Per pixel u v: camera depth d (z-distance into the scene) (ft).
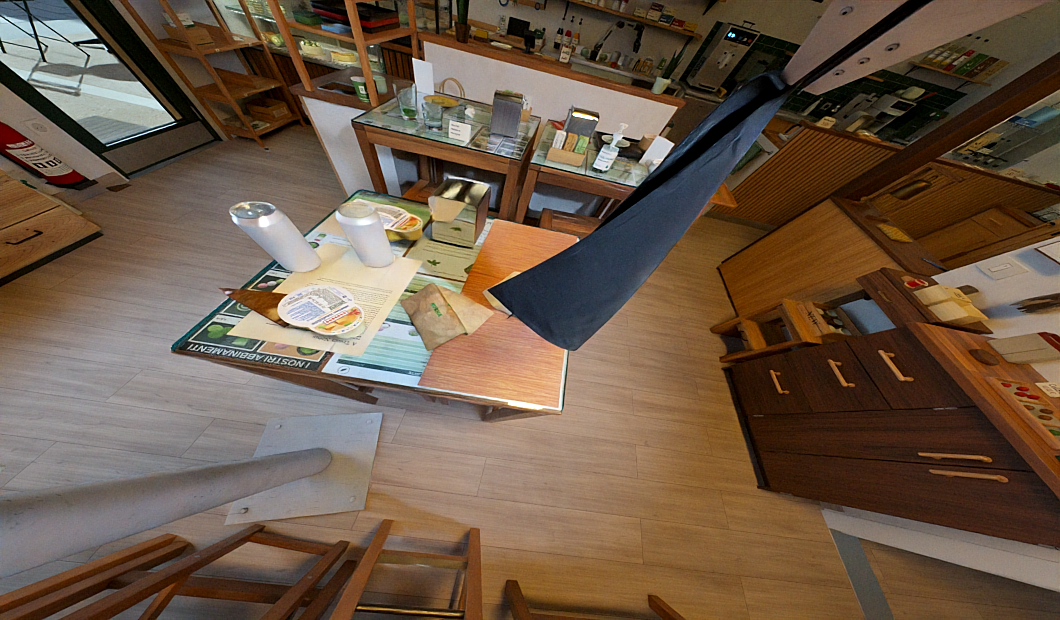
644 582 3.561
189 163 6.942
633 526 3.913
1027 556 2.882
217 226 5.873
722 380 5.773
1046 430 2.533
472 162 3.352
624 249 0.616
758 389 4.986
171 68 6.281
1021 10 0.218
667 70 4.402
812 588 3.844
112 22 5.371
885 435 3.345
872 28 0.265
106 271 4.823
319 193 7.132
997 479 2.518
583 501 3.991
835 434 3.785
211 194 6.418
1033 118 10.550
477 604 2.145
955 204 8.517
